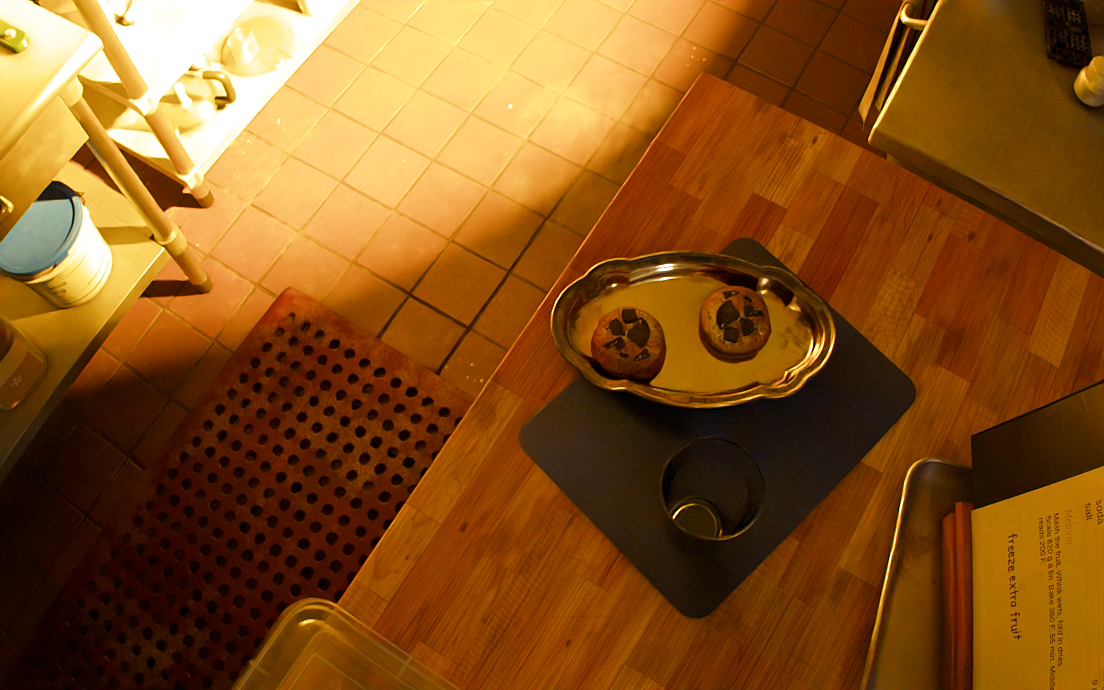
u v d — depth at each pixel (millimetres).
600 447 959
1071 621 720
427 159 2196
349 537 1832
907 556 903
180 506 1860
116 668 1726
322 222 2136
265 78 2122
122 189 1657
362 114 2254
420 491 947
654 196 1078
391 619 896
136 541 1831
